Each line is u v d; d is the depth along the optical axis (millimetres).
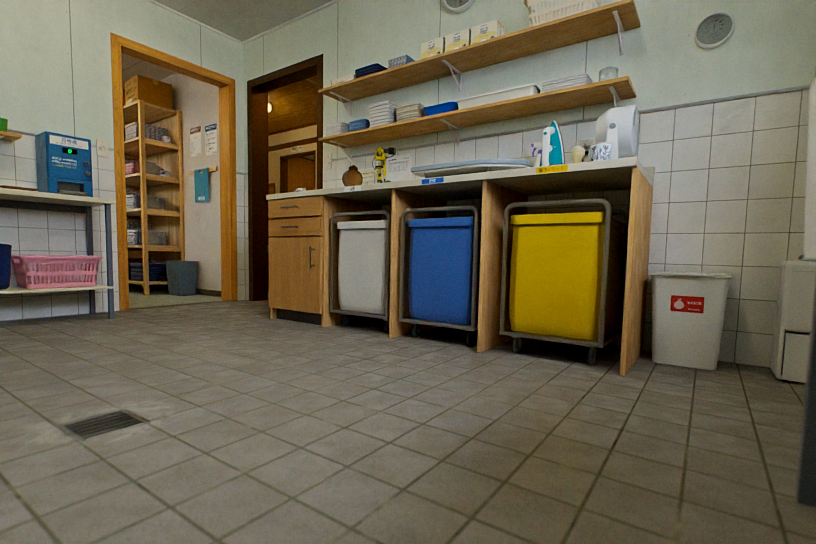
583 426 1177
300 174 8495
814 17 1732
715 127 1941
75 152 2765
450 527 728
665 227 2077
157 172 4507
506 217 1972
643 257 1944
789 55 1783
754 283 1894
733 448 1060
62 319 2804
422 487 851
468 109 2364
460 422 1187
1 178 2654
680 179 2030
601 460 981
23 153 2729
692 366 1845
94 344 2081
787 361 1649
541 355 2025
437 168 2161
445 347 2162
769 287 1865
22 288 2592
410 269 2337
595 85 1984
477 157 2630
